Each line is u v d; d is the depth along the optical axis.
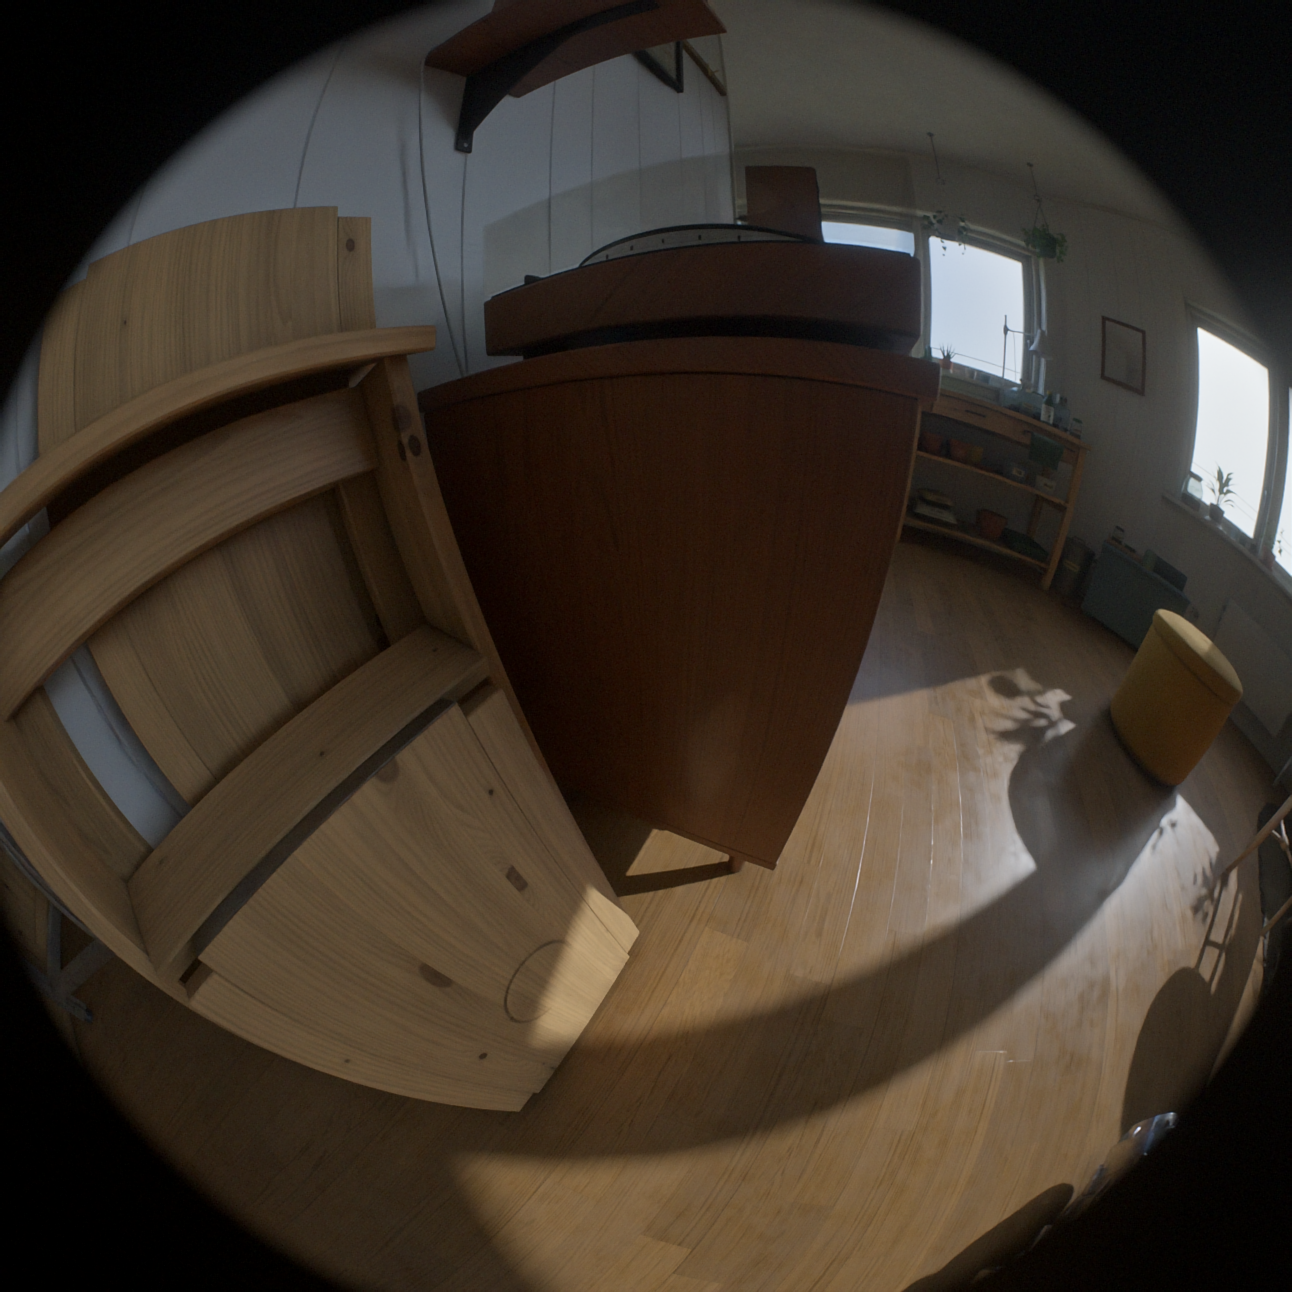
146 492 0.081
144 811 0.128
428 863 0.211
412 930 0.194
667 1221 0.133
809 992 0.386
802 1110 0.251
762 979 0.410
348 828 0.166
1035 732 0.711
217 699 0.175
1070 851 0.443
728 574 0.255
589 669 0.372
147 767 0.136
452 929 0.222
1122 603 1.033
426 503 0.224
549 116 0.170
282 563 0.211
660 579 0.282
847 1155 0.180
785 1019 0.360
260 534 0.188
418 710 0.228
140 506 0.079
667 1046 0.344
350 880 0.163
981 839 0.525
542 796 0.303
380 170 0.108
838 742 0.751
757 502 0.220
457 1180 0.150
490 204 0.229
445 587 0.256
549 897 0.311
